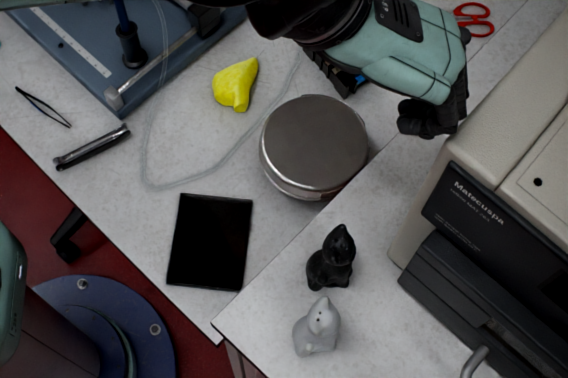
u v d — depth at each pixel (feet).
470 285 1.840
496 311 1.819
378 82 1.351
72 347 3.970
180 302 2.833
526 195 1.529
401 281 2.193
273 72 3.297
